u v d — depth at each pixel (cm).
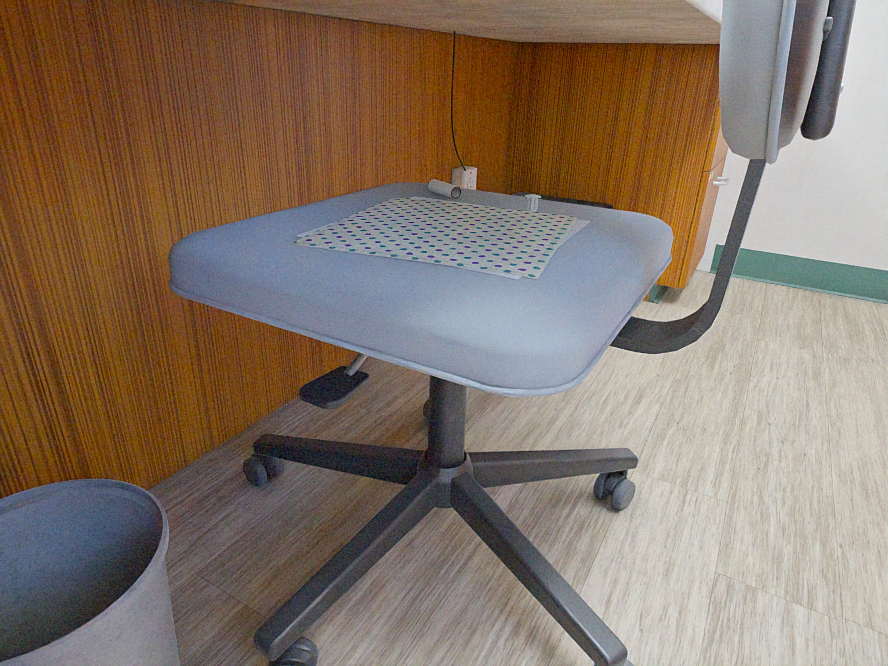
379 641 69.2
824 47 40.4
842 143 173.4
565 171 174.6
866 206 175.7
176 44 78.7
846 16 39.4
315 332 49.7
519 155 180.2
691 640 70.6
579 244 60.2
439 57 135.4
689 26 97.4
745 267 198.2
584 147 169.4
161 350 88.0
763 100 31.0
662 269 69.0
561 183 176.5
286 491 92.9
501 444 106.4
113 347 81.1
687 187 159.1
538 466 84.0
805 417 118.2
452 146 150.4
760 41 29.1
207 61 83.4
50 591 57.2
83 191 72.6
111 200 76.0
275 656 59.3
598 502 92.8
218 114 87.1
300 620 61.2
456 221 66.1
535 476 84.7
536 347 41.0
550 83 168.0
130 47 73.5
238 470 97.3
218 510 88.5
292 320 50.7
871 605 76.2
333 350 126.2
